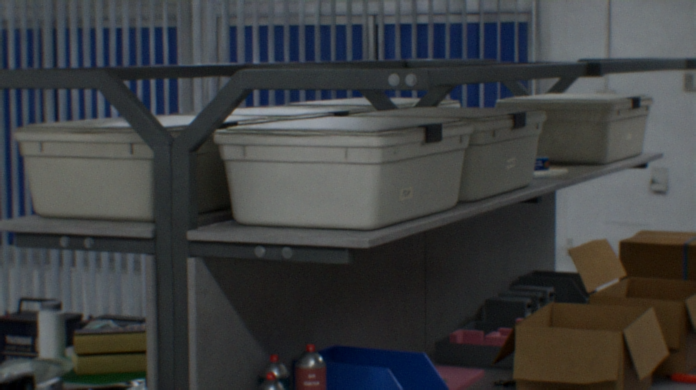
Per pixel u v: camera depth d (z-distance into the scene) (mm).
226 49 7601
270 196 3203
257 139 3177
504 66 3476
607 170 4697
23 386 3862
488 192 3774
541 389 3727
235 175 3226
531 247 5314
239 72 3102
